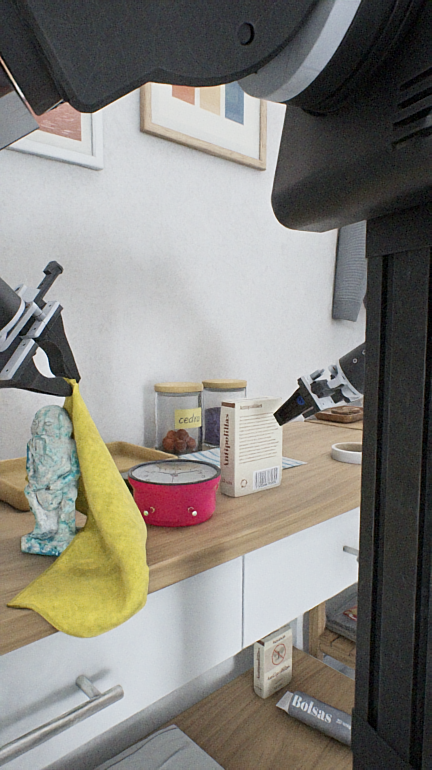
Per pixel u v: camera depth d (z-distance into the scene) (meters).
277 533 0.617
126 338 0.970
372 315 0.268
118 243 0.944
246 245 1.170
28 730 0.442
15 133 0.206
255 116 1.146
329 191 0.226
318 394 0.593
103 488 0.472
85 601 0.432
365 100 0.206
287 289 1.279
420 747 0.260
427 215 0.232
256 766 0.955
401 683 0.259
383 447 0.274
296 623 1.315
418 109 0.179
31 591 0.437
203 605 0.575
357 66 0.200
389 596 0.265
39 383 0.468
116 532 0.455
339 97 0.215
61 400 0.889
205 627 0.579
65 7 0.151
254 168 1.162
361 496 0.281
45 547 0.512
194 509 0.592
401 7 0.183
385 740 0.271
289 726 1.052
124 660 0.506
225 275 1.133
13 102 0.175
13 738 0.433
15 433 0.839
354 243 1.349
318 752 0.987
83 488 0.558
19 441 0.844
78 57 0.159
